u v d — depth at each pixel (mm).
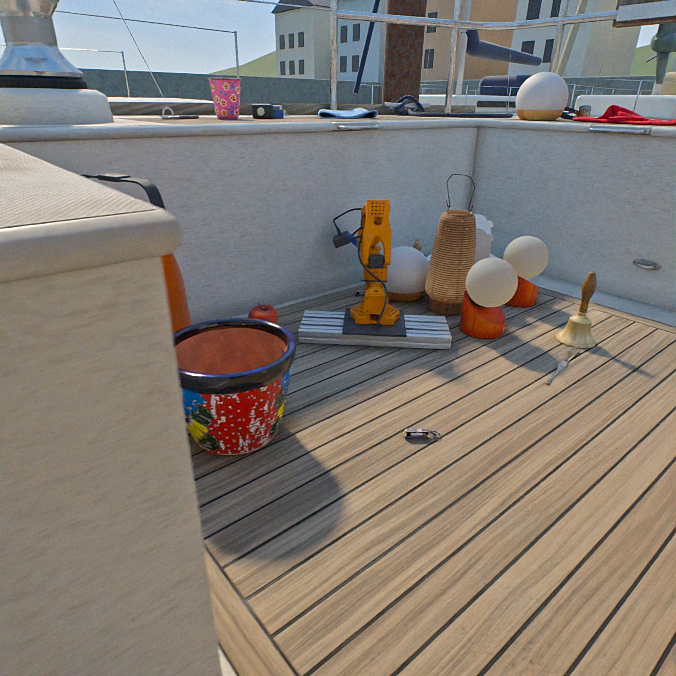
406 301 1302
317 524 613
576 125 1319
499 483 683
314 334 1058
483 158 1568
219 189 1070
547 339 1103
